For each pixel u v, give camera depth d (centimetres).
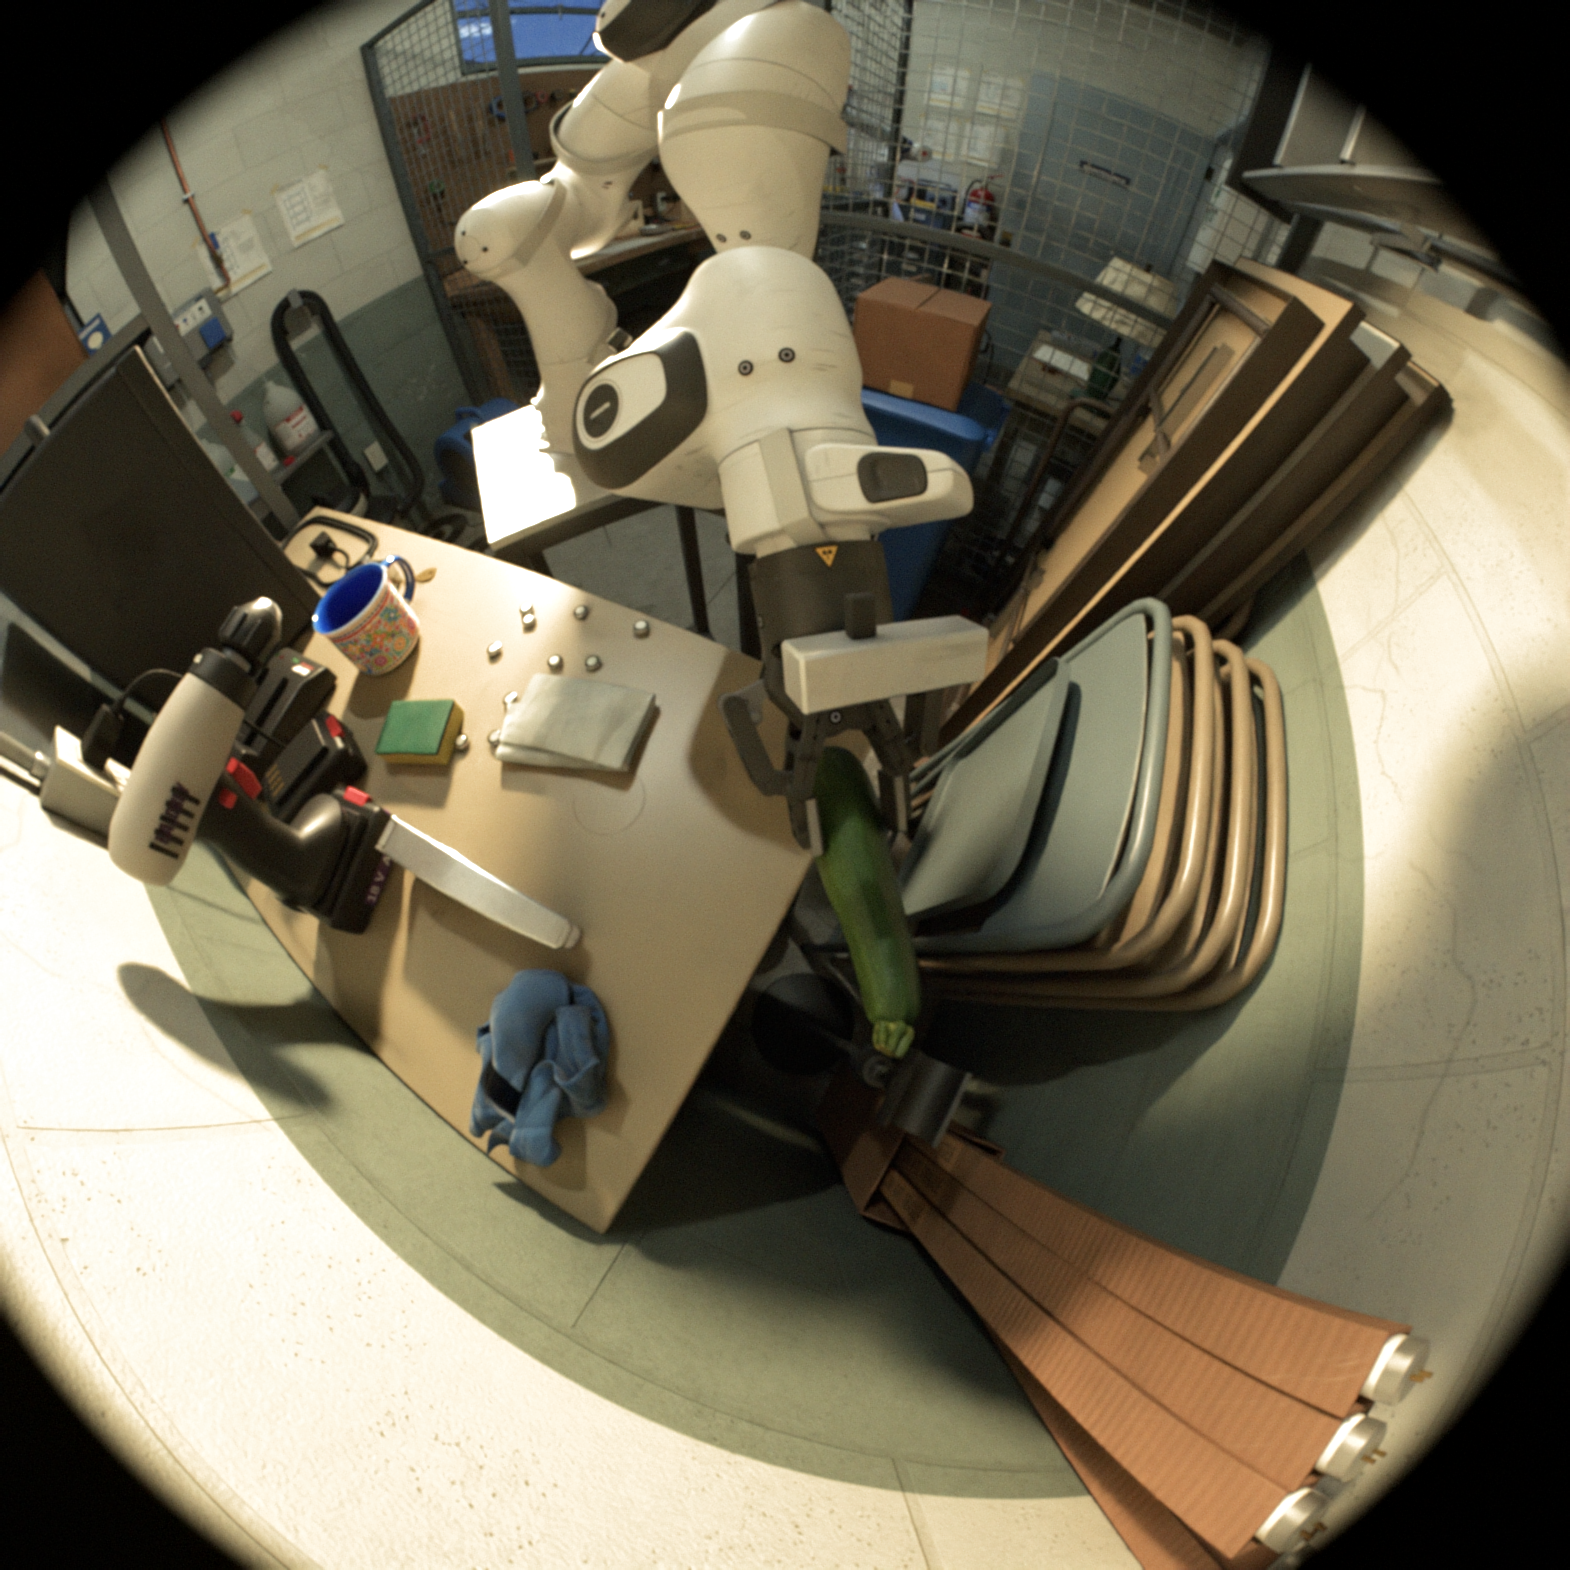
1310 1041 22.6
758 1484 10.6
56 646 23.8
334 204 52.6
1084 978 46.6
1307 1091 20.6
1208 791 35.5
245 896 36.4
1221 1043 32.3
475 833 39.5
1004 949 47.0
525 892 37.8
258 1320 6.5
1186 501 43.0
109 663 23.0
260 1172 13.4
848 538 23.1
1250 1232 18.1
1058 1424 15.2
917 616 162.2
